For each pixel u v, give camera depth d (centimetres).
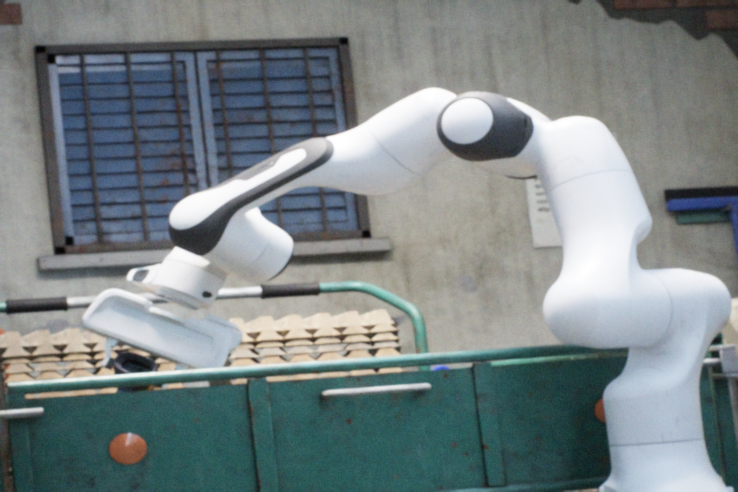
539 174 246.9
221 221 258.6
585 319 230.8
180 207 261.8
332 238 581.6
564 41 613.3
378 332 345.0
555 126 246.1
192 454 238.9
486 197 599.9
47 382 235.2
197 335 270.4
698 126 620.3
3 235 563.0
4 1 572.4
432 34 603.1
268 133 584.1
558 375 251.6
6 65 570.0
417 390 242.6
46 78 567.7
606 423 239.2
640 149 614.4
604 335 232.3
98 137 572.0
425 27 602.8
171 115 578.8
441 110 248.1
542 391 250.8
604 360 253.4
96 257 561.5
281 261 266.5
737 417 406.1
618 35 618.0
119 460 236.2
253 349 370.0
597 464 251.2
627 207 240.4
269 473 240.3
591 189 240.9
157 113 578.2
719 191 612.7
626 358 254.2
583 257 237.1
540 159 245.9
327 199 586.4
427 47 602.1
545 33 612.1
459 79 603.1
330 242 578.8
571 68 612.6
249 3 590.3
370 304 586.4
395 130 255.6
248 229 262.3
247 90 584.3
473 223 597.7
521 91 607.5
